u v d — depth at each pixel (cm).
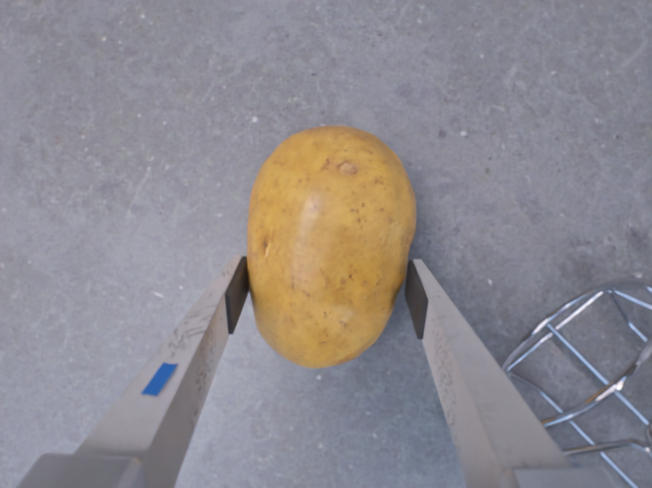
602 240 21.1
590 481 7.6
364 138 15.8
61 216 22.2
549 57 22.1
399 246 15.8
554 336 20.8
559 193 21.4
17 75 23.0
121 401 9.6
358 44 22.5
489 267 21.2
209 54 22.8
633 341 20.6
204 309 13.4
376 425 20.6
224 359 21.2
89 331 21.5
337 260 14.6
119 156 22.4
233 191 22.0
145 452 8.3
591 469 7.8
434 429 20.5
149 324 21.5
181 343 11.7
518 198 21.5
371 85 22.3
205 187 22.1
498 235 21.3
